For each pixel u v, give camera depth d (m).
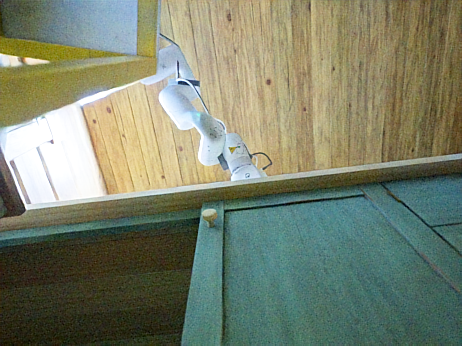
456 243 0.546
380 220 0.651
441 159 0.798
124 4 0.600
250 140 2.210
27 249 0.863
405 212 0.656
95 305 0.944
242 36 1.954
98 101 2.085
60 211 0.821
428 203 0.678
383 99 2.121
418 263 0.521
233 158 0.990
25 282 0.906
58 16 0.605
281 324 0.441
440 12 1.928
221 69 2.026
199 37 1.951
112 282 0.912
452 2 1.908
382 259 0.540
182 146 2.215
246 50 1.986
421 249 0.543
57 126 1.726
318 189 0.803
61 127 1.764
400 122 2.184
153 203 0.818
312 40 1.973
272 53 1.996
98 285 0.915
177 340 1.006
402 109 2.153
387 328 0.415
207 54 1.990
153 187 2.330
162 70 1.051
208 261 0.582
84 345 1.005
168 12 1.895
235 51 1.988
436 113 2.165
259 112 2.177
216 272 0.551
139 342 1.005
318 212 0.710
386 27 1.953
